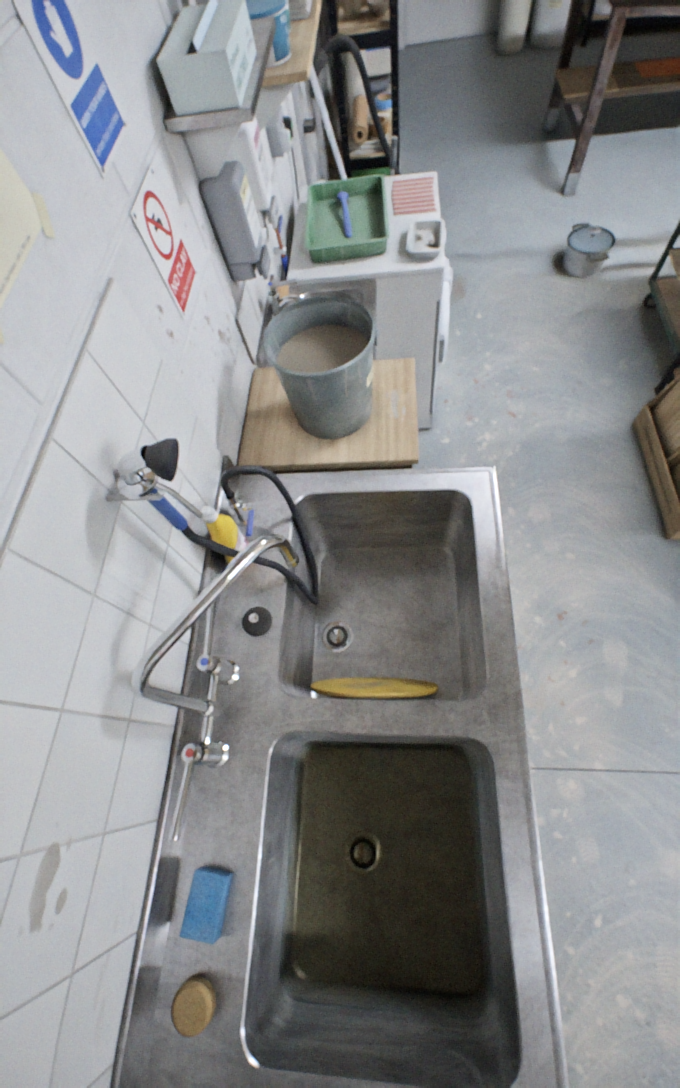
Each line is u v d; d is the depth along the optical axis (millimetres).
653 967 1339
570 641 1769
